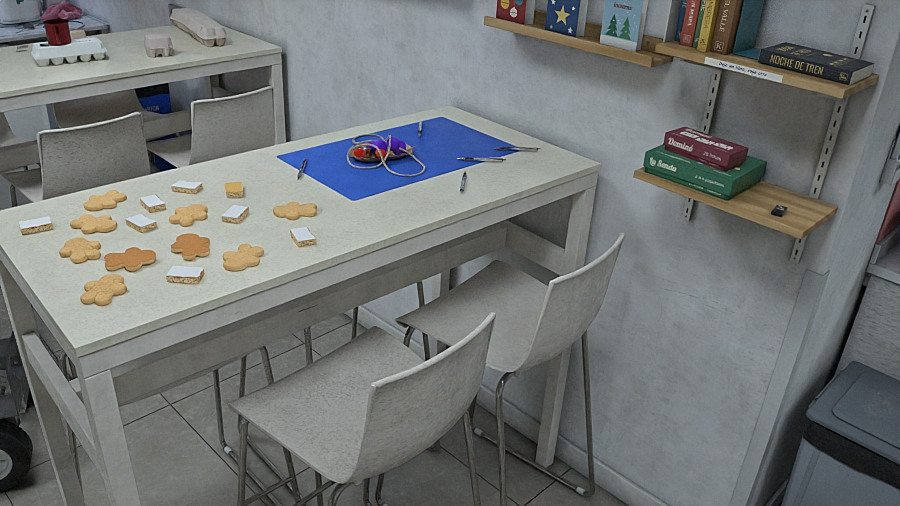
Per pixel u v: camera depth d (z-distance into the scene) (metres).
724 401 2.046
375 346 1.893
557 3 1.926
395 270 2.071
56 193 2.482
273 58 3.002
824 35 1.570
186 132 3.954
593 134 2.084
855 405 1.941
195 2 3.457
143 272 1.417
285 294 1.464
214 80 3.470
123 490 1.378
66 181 2.474
